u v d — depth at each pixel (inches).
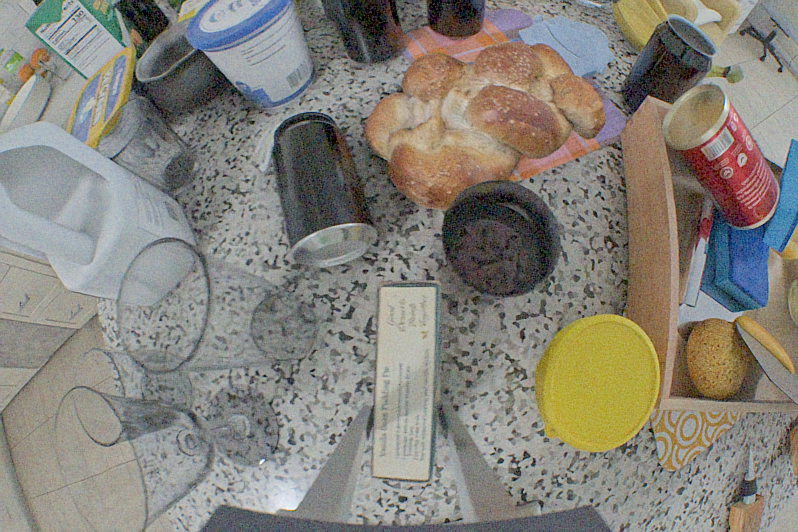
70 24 8.79
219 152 12.63
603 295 9.76
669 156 9.82
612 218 10.16
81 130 10.09
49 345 46.91
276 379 10.57
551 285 10.05
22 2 13.20
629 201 9.88
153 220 9.29
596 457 8.82
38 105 17.17
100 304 12.21
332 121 10.44
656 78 8.29
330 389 10.31
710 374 6.90
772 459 7.05
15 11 13.33
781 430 7.22
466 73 9.80
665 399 6.55
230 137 12.71
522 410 9.48
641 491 8.25
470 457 4.94
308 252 8.93
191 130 13.20
